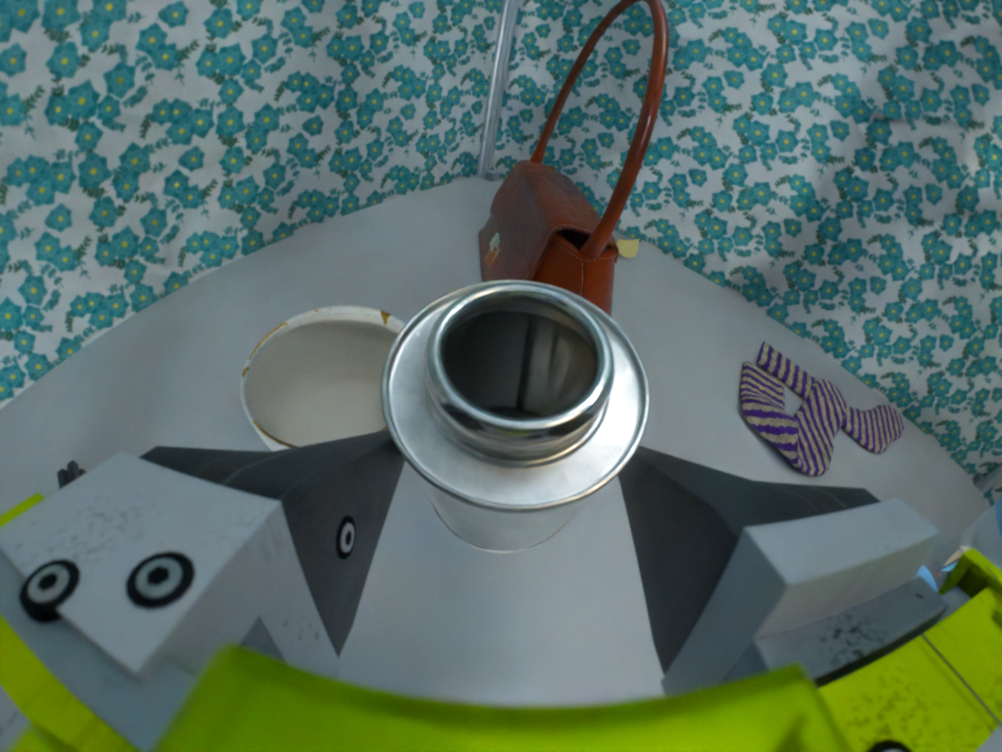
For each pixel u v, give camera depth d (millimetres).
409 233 450
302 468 53
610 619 180
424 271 393
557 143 540
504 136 588
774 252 426
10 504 102
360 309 225
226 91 238
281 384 213
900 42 171
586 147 517
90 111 135
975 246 217
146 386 220
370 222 459
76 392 190
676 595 52
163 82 179
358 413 242
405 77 400
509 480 77
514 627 171
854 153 288
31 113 88
